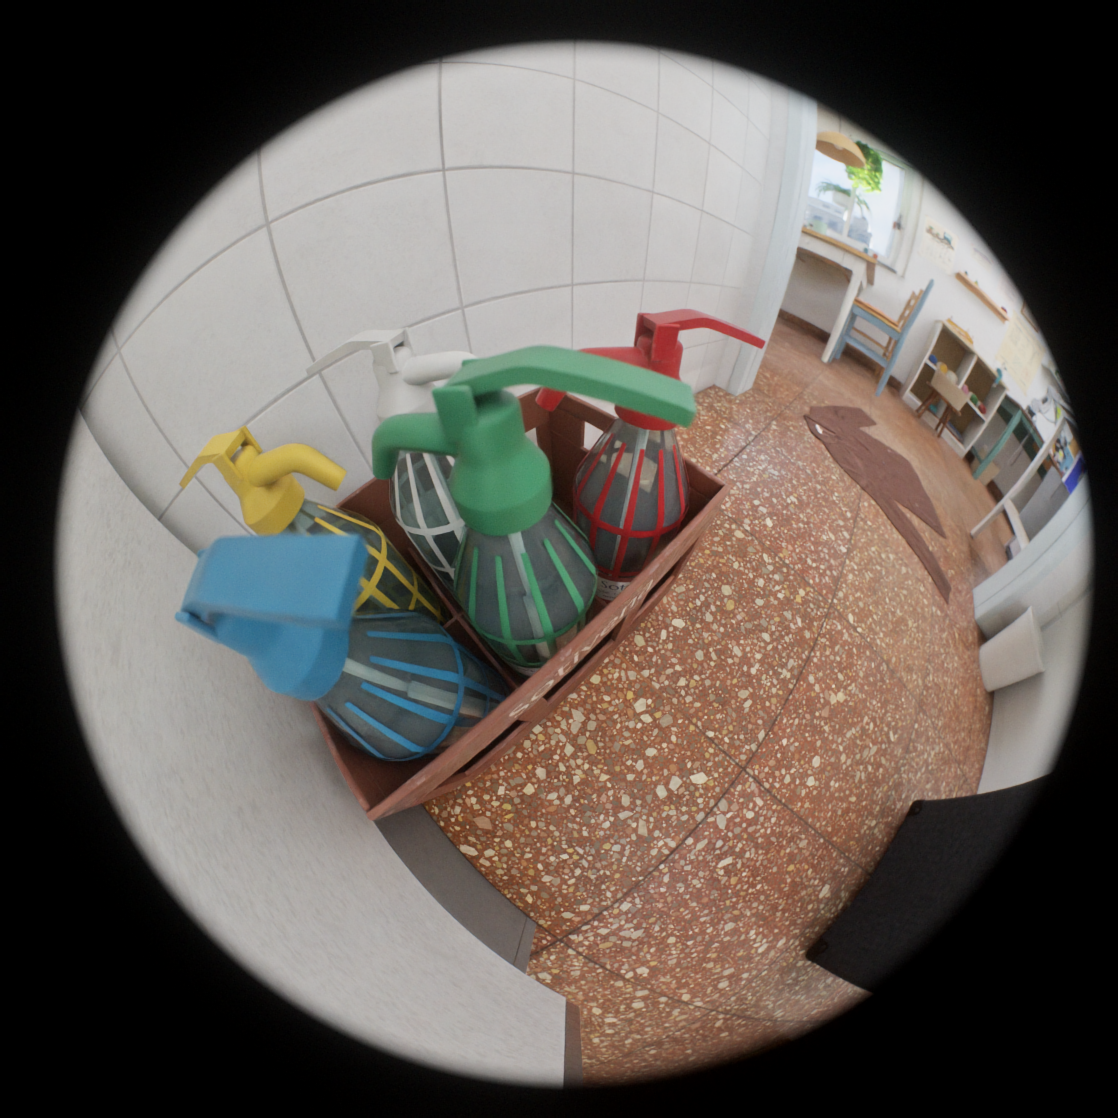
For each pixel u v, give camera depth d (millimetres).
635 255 279
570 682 272
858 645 345
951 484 665
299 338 133
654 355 129
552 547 144
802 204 218
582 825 252
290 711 175
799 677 329
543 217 180
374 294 154
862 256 490
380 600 198
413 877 142
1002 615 238
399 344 135
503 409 88
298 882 57
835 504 502
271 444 169
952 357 667
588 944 164
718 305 476
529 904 196
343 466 244
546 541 140
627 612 216
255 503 107
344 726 103
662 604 389
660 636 366
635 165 151
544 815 258
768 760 278
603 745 300
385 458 113
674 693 329
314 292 115
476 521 116
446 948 87
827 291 1261
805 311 1551
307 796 125
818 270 1176
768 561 425
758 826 234
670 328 116
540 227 189
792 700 314
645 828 248
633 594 183
